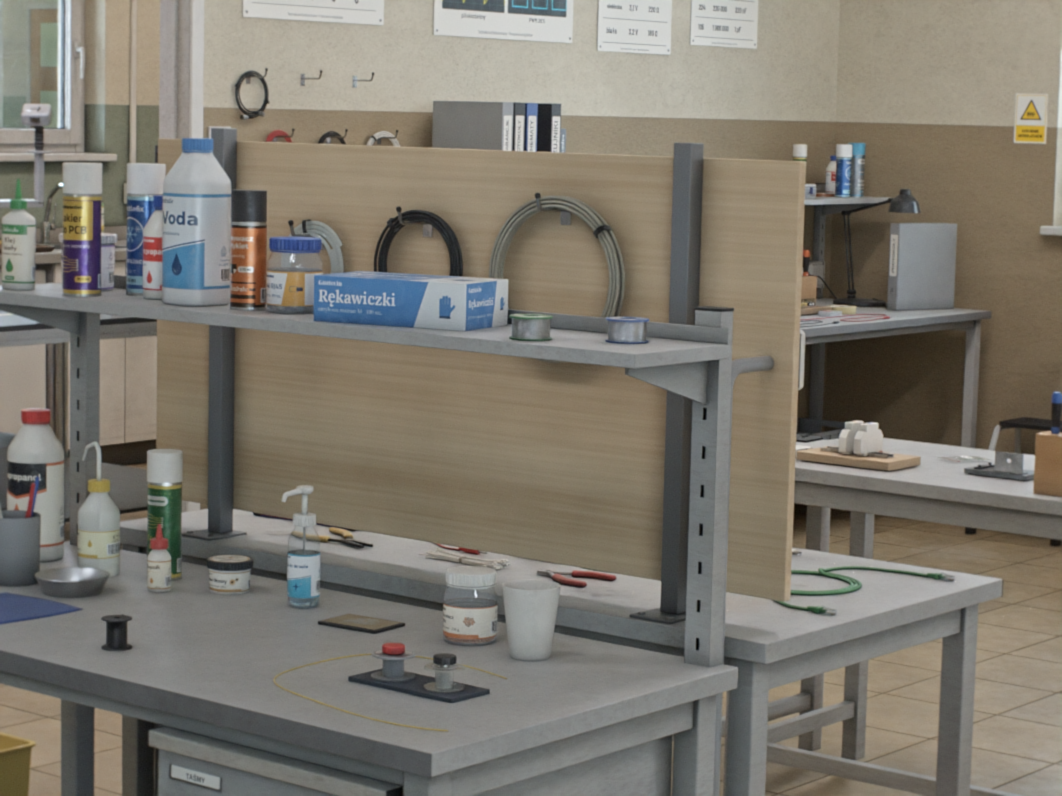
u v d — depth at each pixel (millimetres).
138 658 3166
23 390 9588
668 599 3412
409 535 3748
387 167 3719
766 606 3500
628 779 3151
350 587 3745
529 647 3200
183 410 4041
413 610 3513
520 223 3537
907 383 9469
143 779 4084
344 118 7444
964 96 9222
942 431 9389
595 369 3500
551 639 3218
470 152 3615
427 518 3722
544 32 8138
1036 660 6815
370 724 2856
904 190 8989
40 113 8049
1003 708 6246
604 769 3109
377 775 2836
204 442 4015
